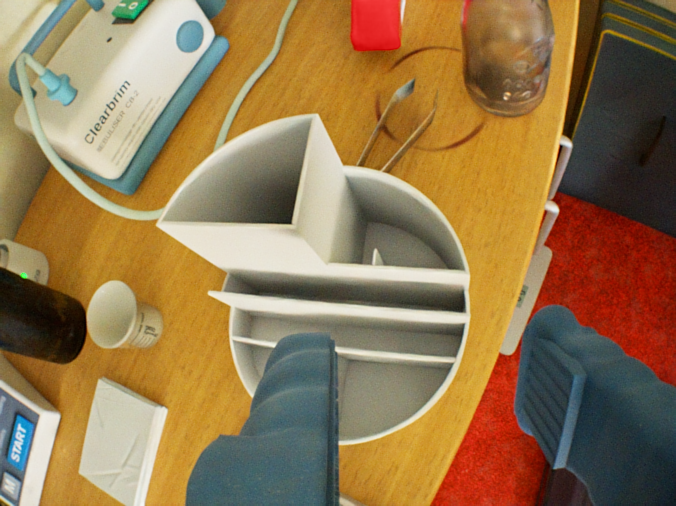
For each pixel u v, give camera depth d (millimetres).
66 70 316
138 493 260
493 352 244
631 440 71
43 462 291
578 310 995
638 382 85
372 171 224
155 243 339
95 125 293
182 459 272
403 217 261
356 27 315
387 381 254
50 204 402
